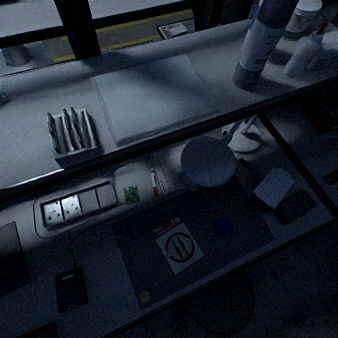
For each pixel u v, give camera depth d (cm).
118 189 97.2
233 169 71.6
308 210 92.6
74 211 91.5
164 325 141.4
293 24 62.6
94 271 82.9
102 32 262.3
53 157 46.8
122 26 268.6
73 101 53.4
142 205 94.5
